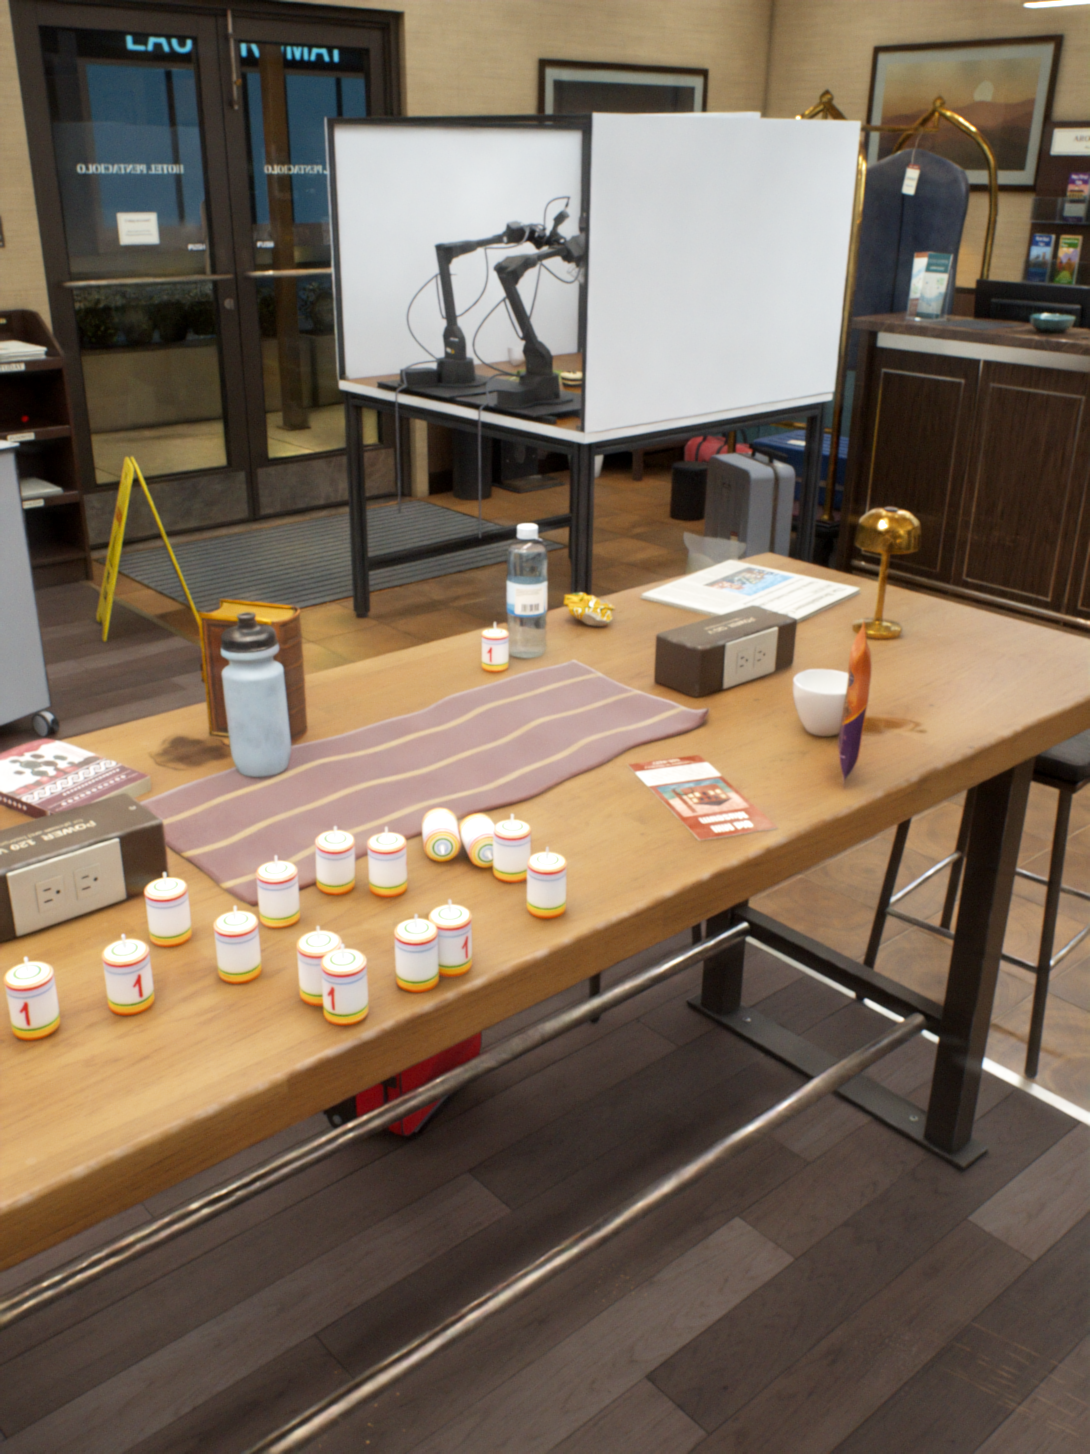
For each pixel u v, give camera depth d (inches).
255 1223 88.13
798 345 176.05
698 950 100.25
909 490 194.28
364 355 190.88
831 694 69.40
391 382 181.22
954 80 268.44
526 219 202.92
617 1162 93.69
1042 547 180.99
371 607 206.85
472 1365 78.05
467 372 178.45
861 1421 74.93
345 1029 47.21
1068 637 86.37
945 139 272.88
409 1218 88.63
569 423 160.73
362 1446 73.19
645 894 55.97
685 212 155.18
